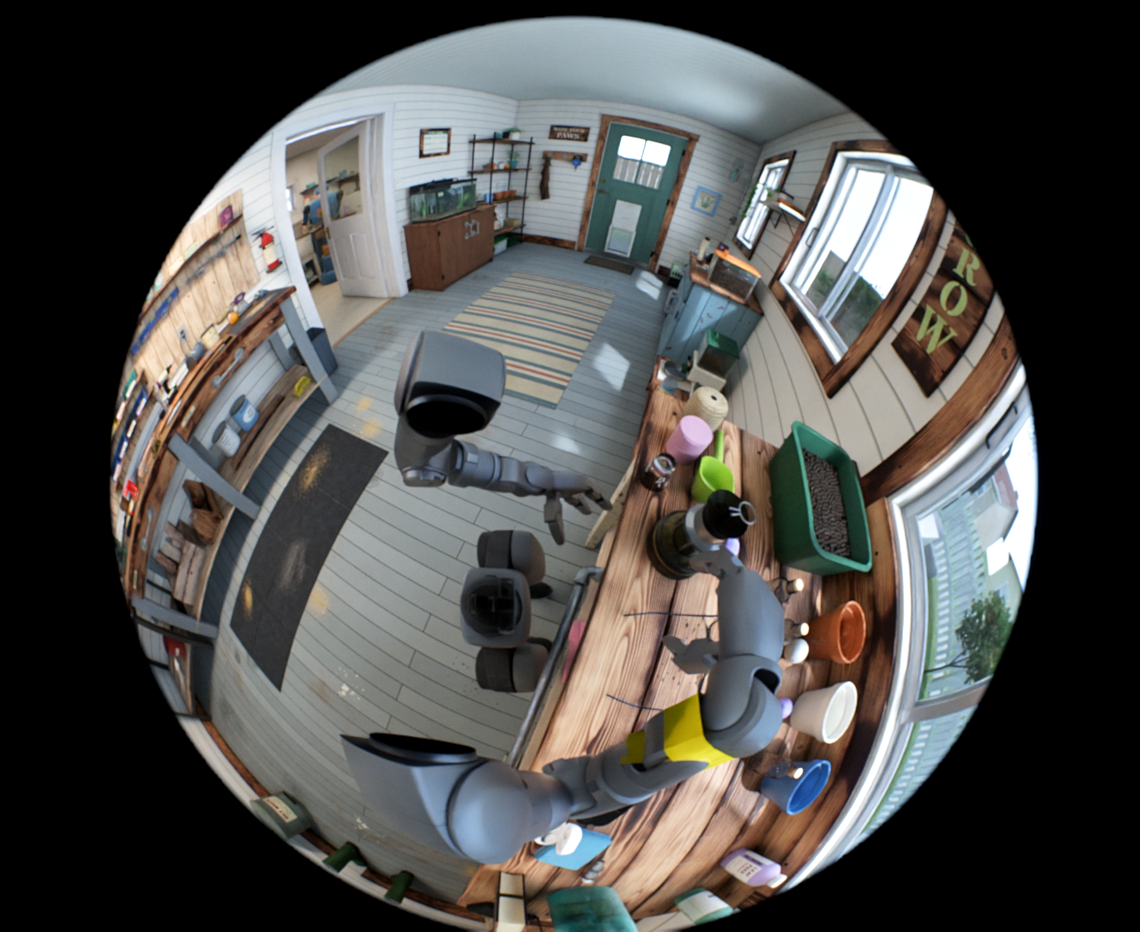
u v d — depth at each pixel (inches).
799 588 11.35
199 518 21.19
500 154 73.00
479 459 15.62
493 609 13.59
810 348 28.15
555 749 9.81
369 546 43.40
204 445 27.56
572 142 69.15
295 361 53.00
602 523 39.27
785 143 22.49
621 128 57.45
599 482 56.64
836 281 23.61
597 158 75.24
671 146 60.02
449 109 30.50
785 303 36.05
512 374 67.79
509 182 92.09
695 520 12.47
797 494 15.23
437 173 56.48
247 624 27.12
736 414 51.57
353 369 63.42
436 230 64.93
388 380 62.60
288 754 15.35
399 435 10.00
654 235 105.50
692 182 73.89
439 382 5.79
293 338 36.54
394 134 26.72
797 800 5.18
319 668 29.91
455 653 37.95
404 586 41.53
